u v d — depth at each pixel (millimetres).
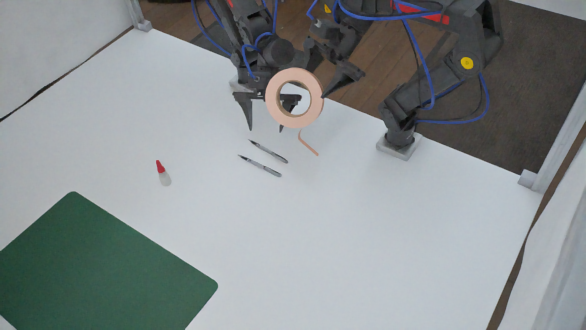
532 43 2712
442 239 1025
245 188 1140
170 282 993
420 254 1005
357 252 1016
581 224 193
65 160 1229
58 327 944
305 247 1030
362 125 1252
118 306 965
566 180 816
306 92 1345
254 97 1204
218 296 969
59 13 1359
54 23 1360
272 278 988
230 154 1212
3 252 1061
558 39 2723
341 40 1008
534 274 739
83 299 979
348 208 1088
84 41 1467
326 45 1055
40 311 967
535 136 2269
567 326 165
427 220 1057
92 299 978
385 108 1090
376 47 2773
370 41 2812
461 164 1152
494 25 855
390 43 2790
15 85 1339
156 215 1105
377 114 2426
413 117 1126
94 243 1063
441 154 1175
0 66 1283
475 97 2459
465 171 1138
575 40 2709
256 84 1106
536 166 2156
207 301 962
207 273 1003
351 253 1015
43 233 1088
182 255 1034
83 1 1415
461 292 947
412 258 1000
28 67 1359
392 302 942
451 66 914
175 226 1082
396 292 954
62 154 1243
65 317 956
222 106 1327
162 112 1324
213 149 1226
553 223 766
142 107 1342
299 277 986
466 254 999
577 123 916
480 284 956
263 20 1153
